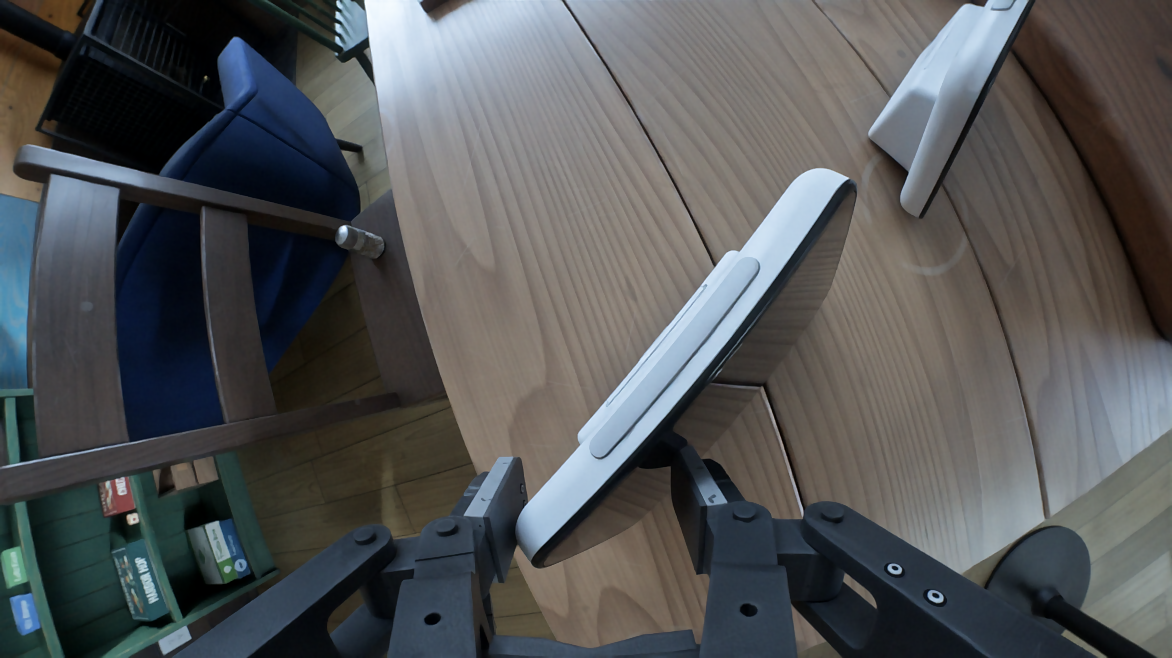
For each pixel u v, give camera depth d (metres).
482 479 0.101
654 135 0.174
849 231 0.152
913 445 0.140
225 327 0.312
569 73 0.185
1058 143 0.123
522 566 0.174
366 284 0.549
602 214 0.176
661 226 0.170
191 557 0.975
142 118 0.948
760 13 0.165
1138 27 0.086
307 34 0.537
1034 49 0.115
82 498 0.687
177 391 0.590
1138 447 0.102
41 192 0.742
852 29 0.153
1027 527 0.119
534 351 0.178
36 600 0.394
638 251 0.172
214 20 1.034
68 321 0.165
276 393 1.162
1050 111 0.124
